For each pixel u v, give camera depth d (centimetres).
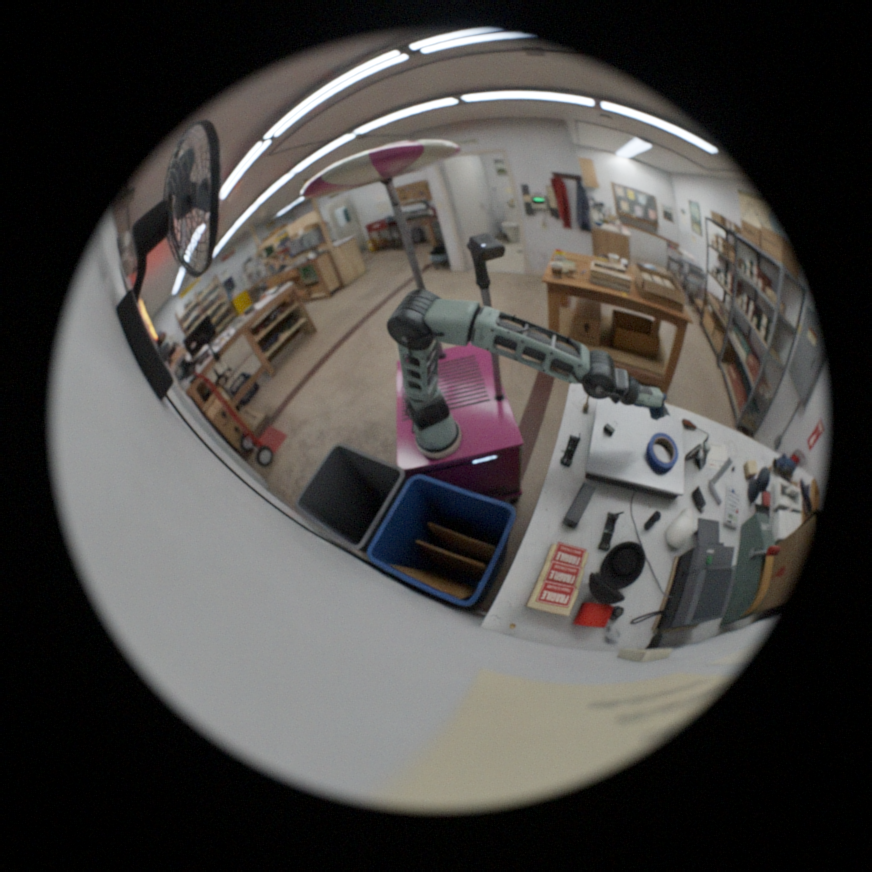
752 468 34.8
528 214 266.3
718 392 149.7
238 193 144.1
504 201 435.1
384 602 29.7
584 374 49.3
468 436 117.4
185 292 413.3
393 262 517.4
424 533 124.0
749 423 103.7
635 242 345.7
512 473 126.3
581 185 187.1
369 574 59.3
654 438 56.7
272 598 9.3
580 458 69.1
